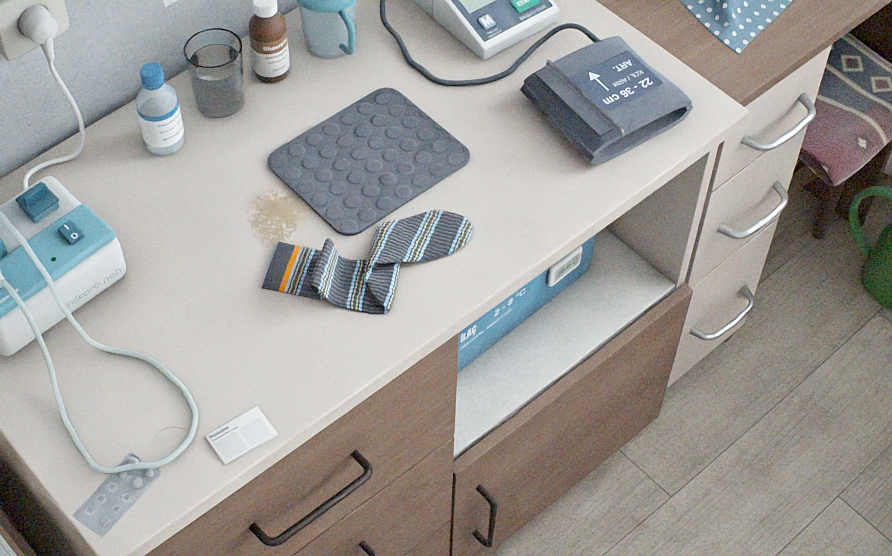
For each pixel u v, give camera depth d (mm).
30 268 1371
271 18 1580
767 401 2321
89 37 1540
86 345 1413
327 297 1440
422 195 1544
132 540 1277
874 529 2169
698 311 2120
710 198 1849
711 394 2329
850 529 2169
